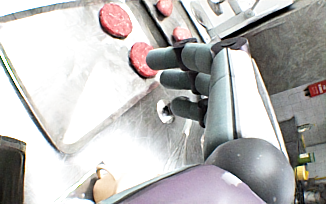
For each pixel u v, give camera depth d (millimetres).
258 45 1768
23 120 266
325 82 2178
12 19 275
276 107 2767
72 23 375
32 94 285
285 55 1674
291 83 1765
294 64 1666
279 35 1618
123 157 385
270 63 1789
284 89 1832
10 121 251
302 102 2513
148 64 114
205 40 817
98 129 348
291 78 1743
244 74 52
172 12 696
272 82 1867
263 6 1690
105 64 413
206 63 79
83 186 307
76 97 344
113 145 376
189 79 116
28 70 288
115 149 377
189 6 805
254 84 51
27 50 293
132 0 549
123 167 378
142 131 441
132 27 485
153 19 591
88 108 356
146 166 420
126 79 445
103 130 370
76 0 377
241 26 1902
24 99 275
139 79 476
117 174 277
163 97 527
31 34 304
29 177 249
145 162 422
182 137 508
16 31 283
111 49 436
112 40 446
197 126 606
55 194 270
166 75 125
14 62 272
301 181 1960
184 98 131
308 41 1499
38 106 288
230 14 1897
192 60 88
